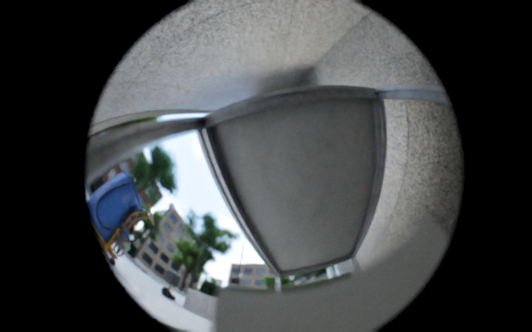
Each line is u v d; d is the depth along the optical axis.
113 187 0.351
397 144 0.415
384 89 0.253
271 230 0.644
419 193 0.275
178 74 0.440
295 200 0.560
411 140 0.299
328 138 0.448
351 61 0.465
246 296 0.077
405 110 0.274
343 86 0.319
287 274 0.870
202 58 0.421
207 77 0.707
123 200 0.464
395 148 0.440
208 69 0.590
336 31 0.301
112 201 0.303
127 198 0.529
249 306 0.065
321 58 0.776
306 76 1.373
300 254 0.771
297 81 1.594
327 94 0.338
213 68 0.609
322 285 0.076
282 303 0.066
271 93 0.343
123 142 0.082
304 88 0.334
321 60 0.806
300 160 0.484
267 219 0.608
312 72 1.144
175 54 0.244
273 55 0.675
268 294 0.078
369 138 0.439
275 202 0.564
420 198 0.265
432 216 0.155
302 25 0.294
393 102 0.334
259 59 0.702
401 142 0.379
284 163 0.489
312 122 0.425
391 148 0.476
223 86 1.059
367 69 0.383
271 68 0.946
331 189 0.540
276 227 0.633
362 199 0.574
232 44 0.402
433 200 0.166
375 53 0.237
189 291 0.857
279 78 1.321
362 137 0.439
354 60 0.432
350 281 0.067
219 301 0.067
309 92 0.348
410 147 0.317
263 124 0.430
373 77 0.379
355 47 0.334
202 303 0.711
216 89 1.061
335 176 0.513
